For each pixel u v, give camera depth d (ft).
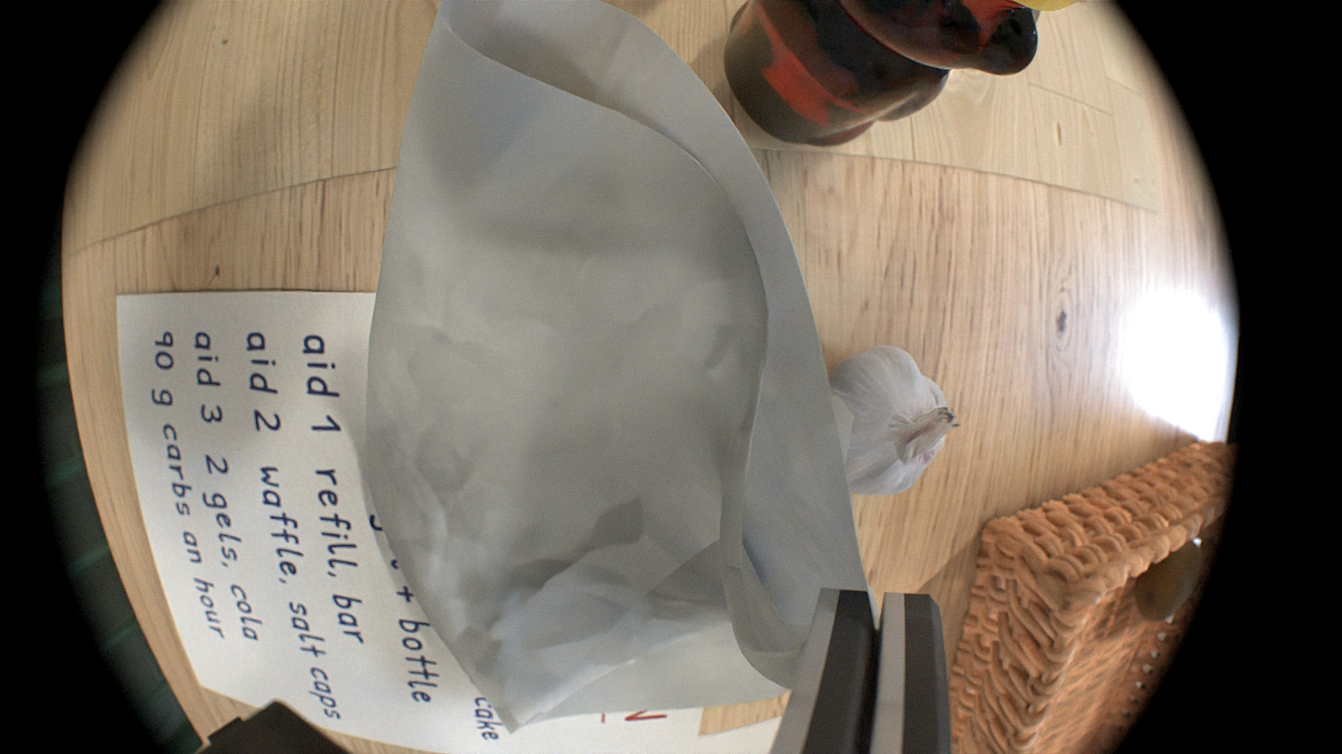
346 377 0.601
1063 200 0.621
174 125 0.512
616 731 0.726
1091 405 0.689
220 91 0.513
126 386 0.574
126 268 0.546
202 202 0.541
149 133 0.508
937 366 0.653
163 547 0.626
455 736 0.715
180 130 0.516
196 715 0.703
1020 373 0.665
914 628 0.205
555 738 0.723
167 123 0.510
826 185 0.600
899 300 0.632
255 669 0.676
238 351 0.583
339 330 0.590
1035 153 0.602
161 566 0.632
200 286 0.566
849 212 0.608
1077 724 0.858
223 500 0.618
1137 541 0.484
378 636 0.671
